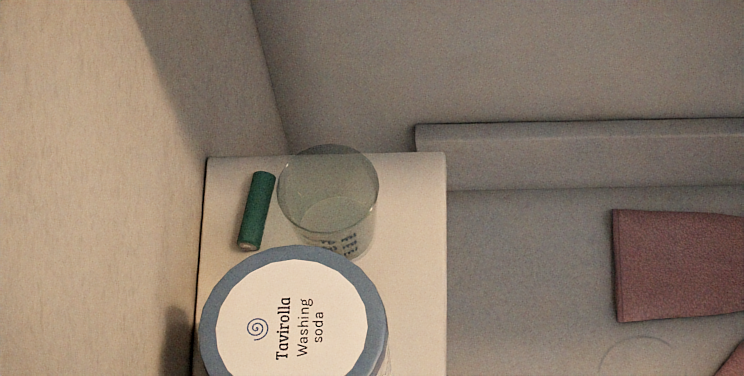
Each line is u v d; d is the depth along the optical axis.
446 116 1.417
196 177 1.041
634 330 1.422
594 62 1.338
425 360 0.995
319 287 0.904
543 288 1.447
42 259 0.696
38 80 0.695
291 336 0.892
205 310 0.903
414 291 1.016
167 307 0.946
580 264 1.455
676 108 1.398
